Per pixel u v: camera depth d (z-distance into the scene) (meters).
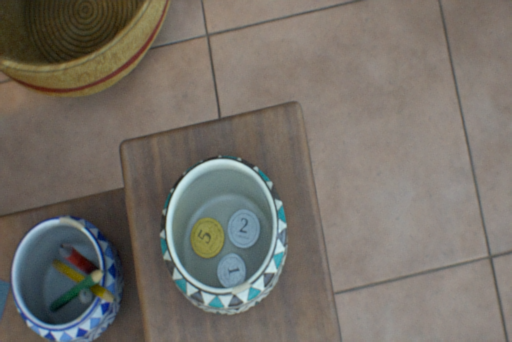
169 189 0.753
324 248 0.745
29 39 1.702
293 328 0.733
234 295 0.667
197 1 1.722
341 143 1.675
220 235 0.738
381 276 1.635
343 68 1.697
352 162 1.669
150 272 0.743
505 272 1.632
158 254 0.745
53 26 1.706
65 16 1.709
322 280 0.739
